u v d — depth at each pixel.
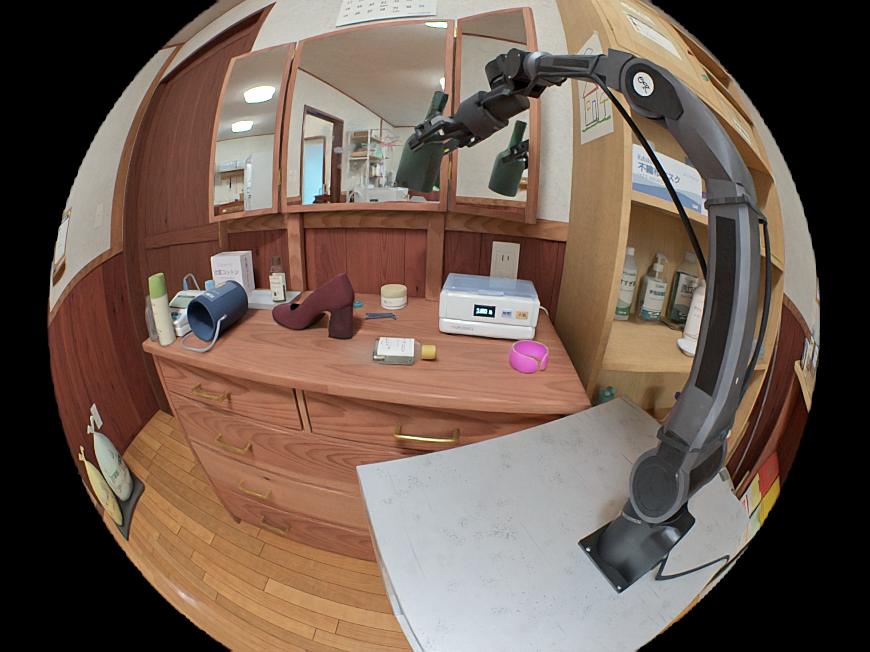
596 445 0.381
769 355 0.502
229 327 0.668
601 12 0.274
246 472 0.685
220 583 0.547
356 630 0.559
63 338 0.342
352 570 0.800
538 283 0.859
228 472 0.707
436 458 0.370
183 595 0.272
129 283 1.035
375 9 0.569
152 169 0.909
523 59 0.309
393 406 0.533
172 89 0.716
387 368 0.556
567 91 0.650
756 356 0.139
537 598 0.190
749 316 0.120
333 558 0.834
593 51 0.415
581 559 0.224
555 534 0.261
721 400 0.135
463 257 0.856
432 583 0.215
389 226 0.834
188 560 0.561
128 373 1.070
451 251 0.853
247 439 0.626
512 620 0.169
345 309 0.617
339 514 0.691
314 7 0.552
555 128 0.701
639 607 0.127
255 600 0.552
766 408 0.726
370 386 0.504
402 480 0.335
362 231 0.856
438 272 0.837
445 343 0.650
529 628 0.155
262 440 0.618
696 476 0.145
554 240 0.810
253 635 0.335
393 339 0.582
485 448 0.387
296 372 0.524
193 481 0.975
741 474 0.776
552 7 0.504
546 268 0.841
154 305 0.515
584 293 0.653
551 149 0.726
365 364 0.564
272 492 0.701
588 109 0.544
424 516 0.290
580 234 0.683
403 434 0.519
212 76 0.735
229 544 0.755
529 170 0.577
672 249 0.748
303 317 0.653
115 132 0.392
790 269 0.517
